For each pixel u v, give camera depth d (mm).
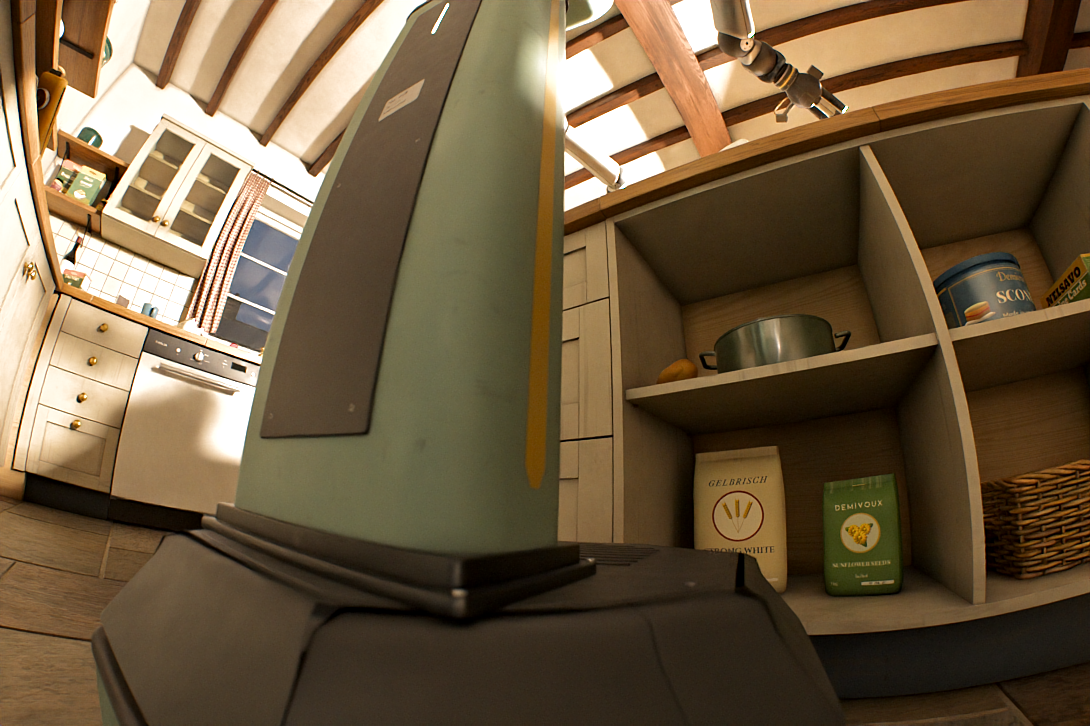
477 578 142
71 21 589
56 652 218
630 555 325
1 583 260
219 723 75
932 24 1243
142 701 81
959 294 485
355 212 257
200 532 197
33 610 262
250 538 187
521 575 170
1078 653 179
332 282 238
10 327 614
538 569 184
